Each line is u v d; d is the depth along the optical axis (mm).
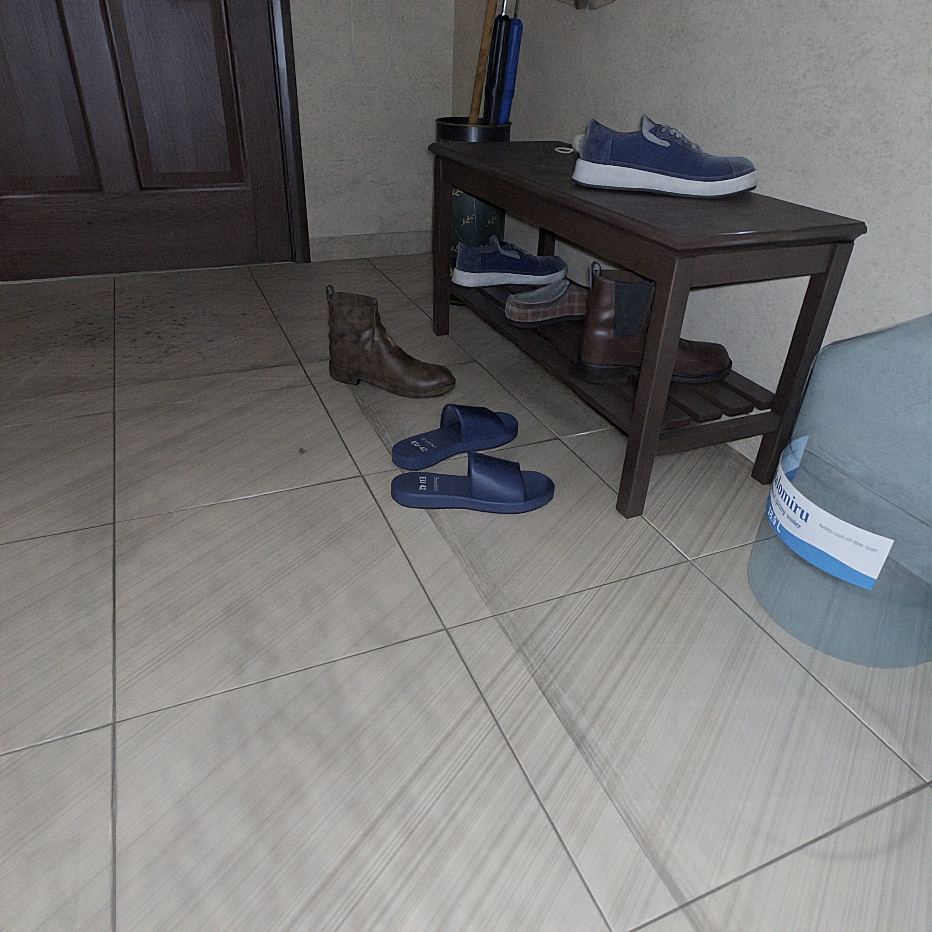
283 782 723
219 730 774
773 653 903
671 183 1117
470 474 1123
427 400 1494
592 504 1181
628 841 683
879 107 983
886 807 724
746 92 1190
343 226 2349
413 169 2346
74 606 931
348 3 2034
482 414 1307
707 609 969
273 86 2065
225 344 1719
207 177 2124
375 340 1490
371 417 1419
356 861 657
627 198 1104
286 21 1984
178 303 1961
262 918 612
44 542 1043
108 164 2000
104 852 656
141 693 814
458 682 844
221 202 2166
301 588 976
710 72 1255
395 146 2286
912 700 845
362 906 623
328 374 1590
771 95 1144
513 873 653
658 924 619
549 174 1277
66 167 1967
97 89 1904
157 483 1187
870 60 983
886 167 989
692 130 1321
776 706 830
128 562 1010
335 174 2256
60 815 685
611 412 1137
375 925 610
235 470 1230
